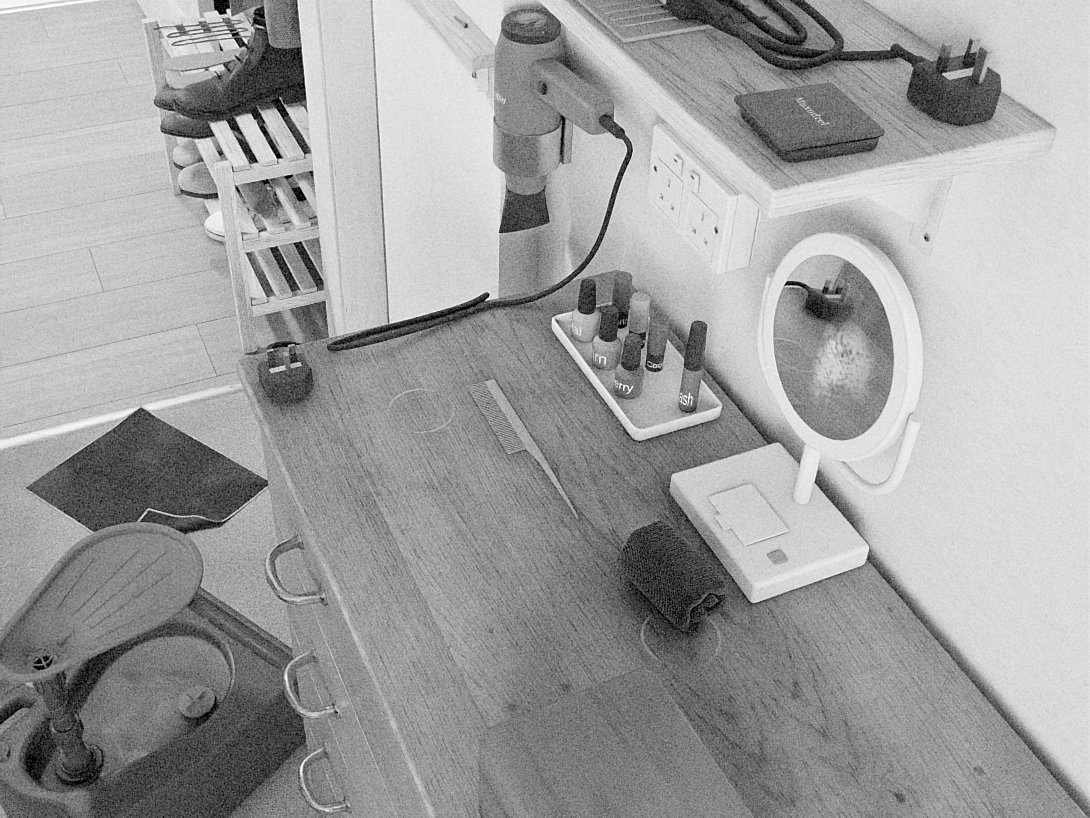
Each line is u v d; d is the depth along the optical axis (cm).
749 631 105.8
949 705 100.9
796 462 118.0
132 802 168.0
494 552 111.5
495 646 103.7
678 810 82.2
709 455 122.0
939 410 100.9
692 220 122.4
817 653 104.3
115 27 383.0
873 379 98.3
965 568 102.9
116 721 181.5
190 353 266.6
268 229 251.4
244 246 250.7
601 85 141.9
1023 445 92.8
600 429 124.3
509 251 170.0
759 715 99.5
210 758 173.9
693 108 82.3
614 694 88.9
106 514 230.5
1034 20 81.8
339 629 119.4
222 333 272.1
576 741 85.9
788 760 96.5
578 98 132.9
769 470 116.9
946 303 96.8
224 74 252.6
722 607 107.7
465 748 96.2
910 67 88.0
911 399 95.5
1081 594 91.1
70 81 355.9
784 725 98.9
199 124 275.8
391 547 111.5
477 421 124.5
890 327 95.8
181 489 236.0
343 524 113.4
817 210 109.4
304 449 120.6
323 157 231.3
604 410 126.4
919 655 104.6
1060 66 80.7
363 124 224.9
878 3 95.3
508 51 142.0
